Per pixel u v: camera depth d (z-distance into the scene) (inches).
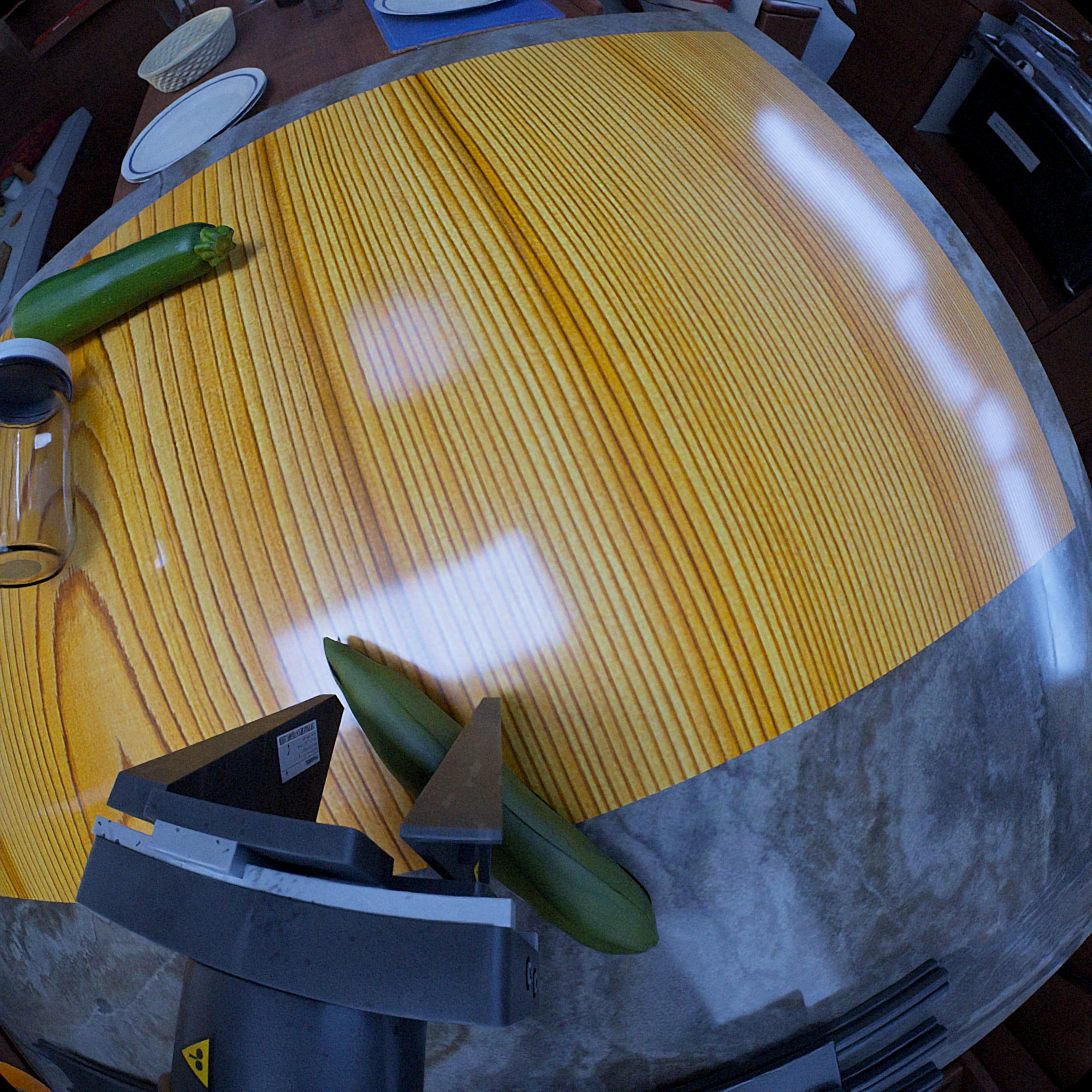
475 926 2.62
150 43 32.63
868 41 26.37
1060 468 7.85
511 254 8.72
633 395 8.23
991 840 6.78
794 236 8.68
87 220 41.47
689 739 7.44
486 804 3.58
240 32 16.67
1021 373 8.20
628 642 7.68
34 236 30.42
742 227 8.72
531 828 6.09
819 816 7.17
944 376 8.17
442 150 9.27
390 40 14.59
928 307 8.41
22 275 29.33
